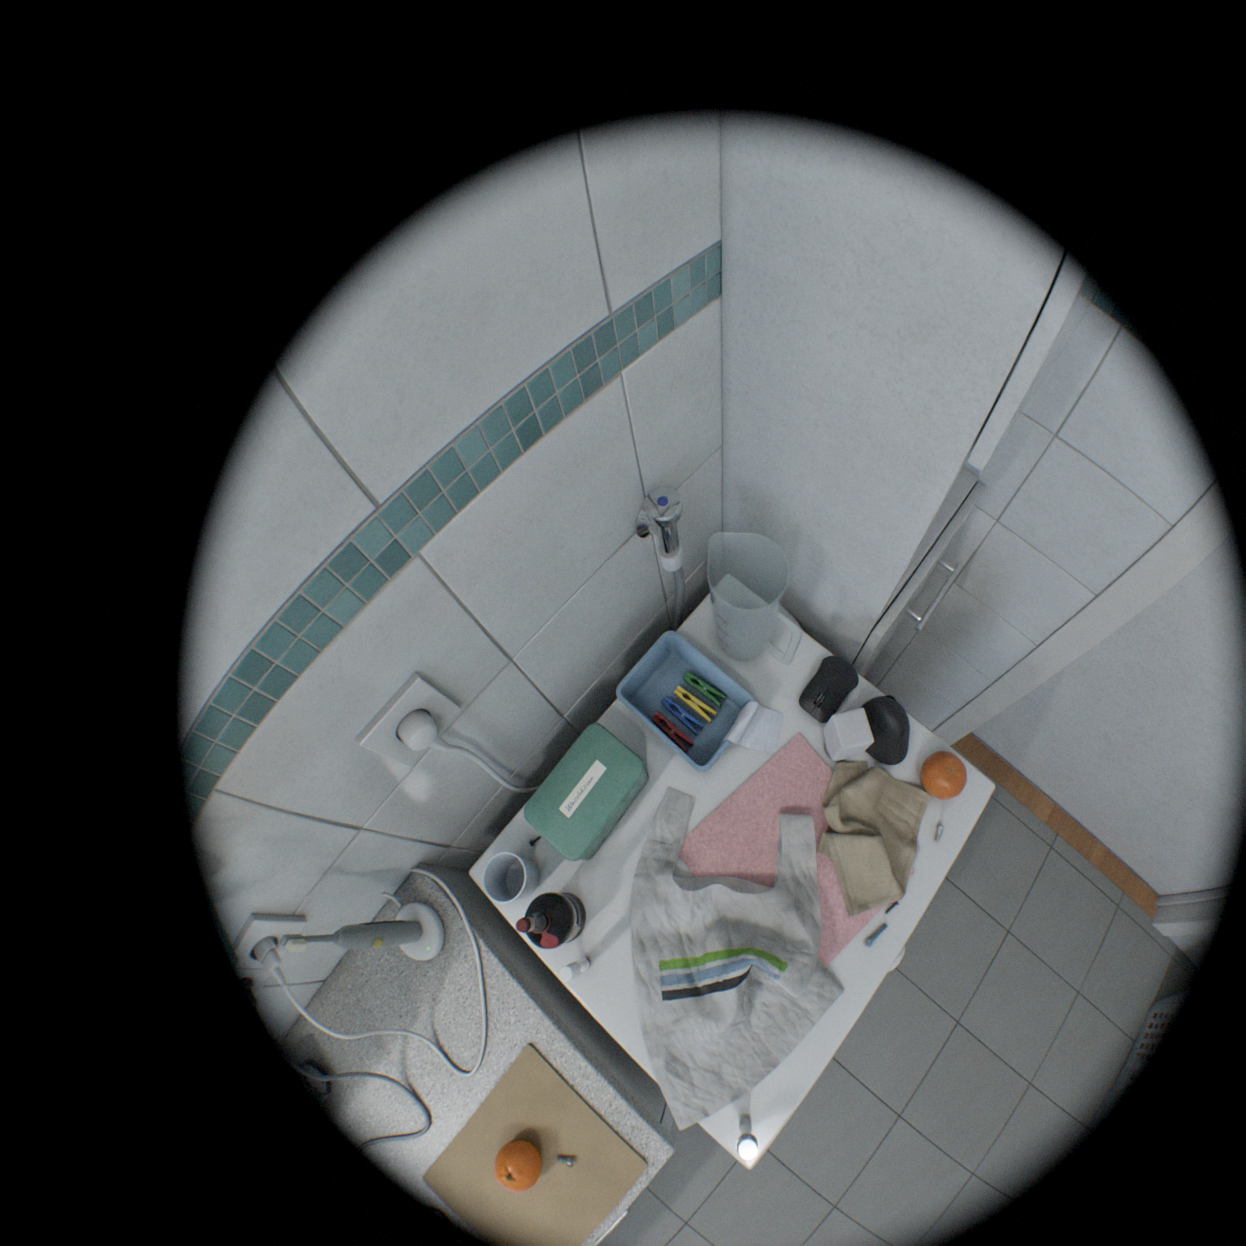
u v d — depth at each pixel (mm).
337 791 447
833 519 625
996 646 1109
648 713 720
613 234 342
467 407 341
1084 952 1353
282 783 383
